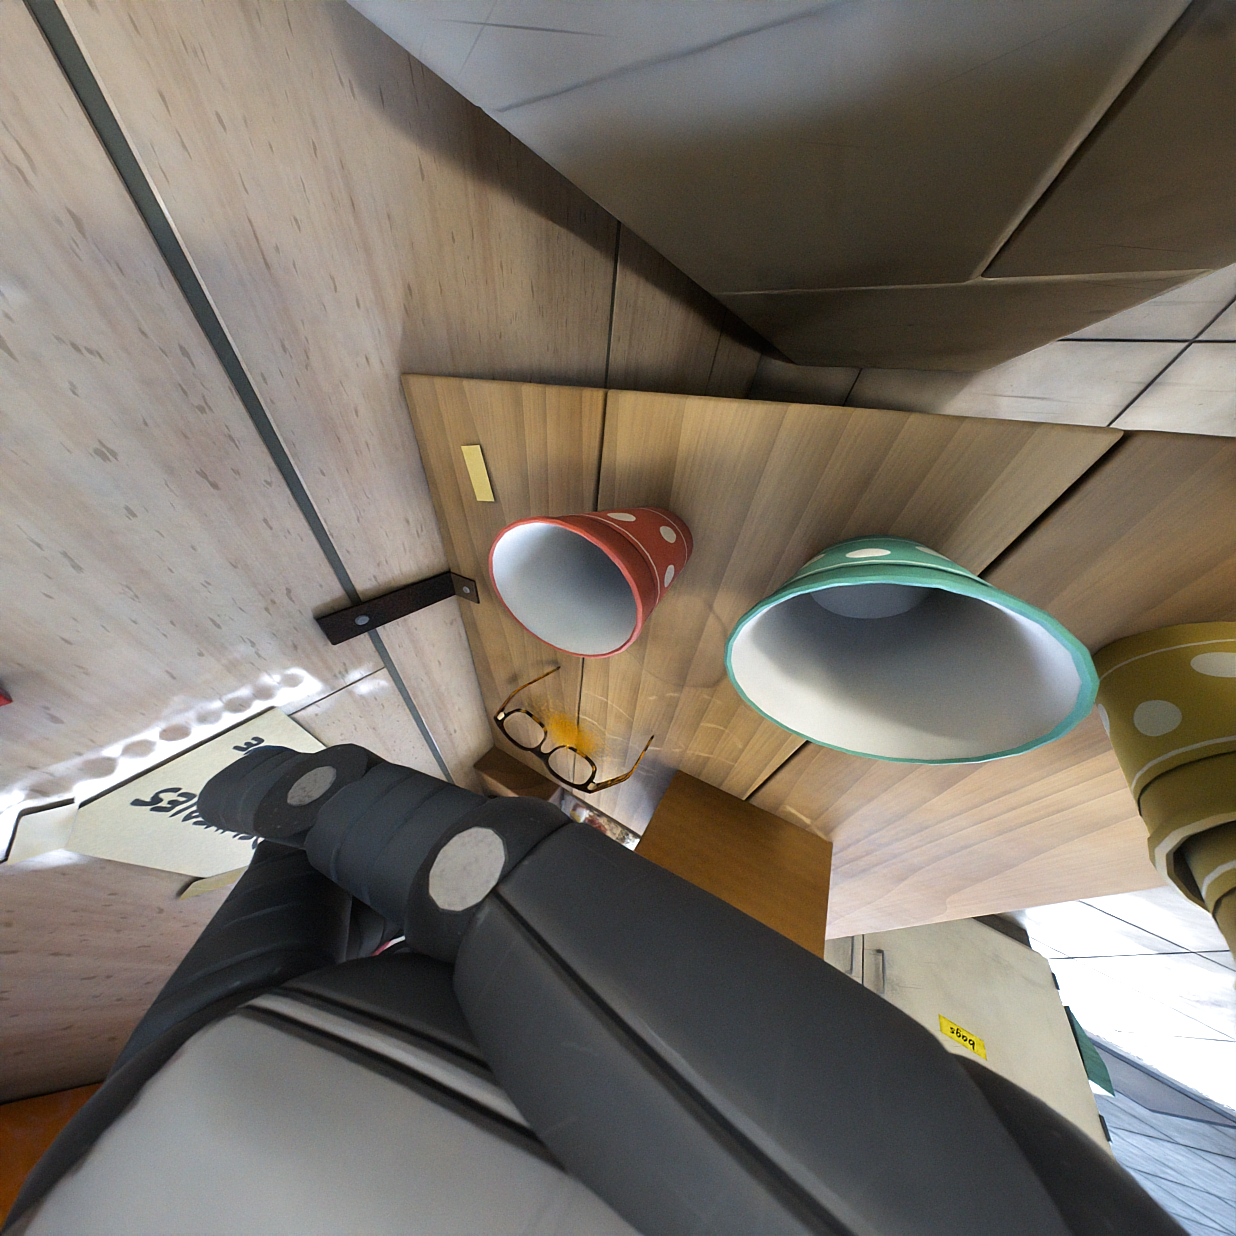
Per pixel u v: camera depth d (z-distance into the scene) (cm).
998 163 13.3
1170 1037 124.7
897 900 26.3
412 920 5.2
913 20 8.9
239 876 28.2
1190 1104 138.0
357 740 32.2
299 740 27.1
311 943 5.7
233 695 22.2
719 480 15.6
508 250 23.6
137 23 11.2
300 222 15.8
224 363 15.9
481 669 40.7
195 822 23.6
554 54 10.4
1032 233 18.0
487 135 19.9
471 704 44.9
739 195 16.7
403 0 9.3
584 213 26.8
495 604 31.0
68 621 15.6
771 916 22.2
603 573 19.2
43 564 14.4
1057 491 10.8
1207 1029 115.1
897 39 9.3
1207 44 9.0
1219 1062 120.2
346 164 16.1
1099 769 14.5
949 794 18.8
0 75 10.1
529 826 6.1
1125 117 11.1
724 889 23.5
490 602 31.2
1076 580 11.7
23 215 11.2
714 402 14.0
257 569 20.3
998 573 12.6
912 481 12.3
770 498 14.9
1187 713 8.7
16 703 15.4
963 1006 108.4
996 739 8.5
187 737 21.2
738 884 23.7
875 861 25.0
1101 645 12.3
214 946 5.6
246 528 19.1
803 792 24.7
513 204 22.5
